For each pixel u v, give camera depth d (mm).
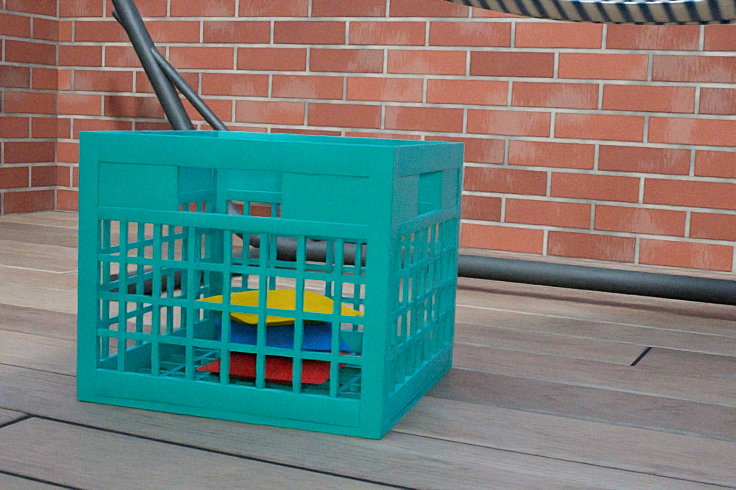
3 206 2892
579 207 2470
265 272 1051
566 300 1904
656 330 1657
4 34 2837
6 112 2871
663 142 2380
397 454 993
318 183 1026
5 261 2072
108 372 1110
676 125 2365
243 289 1410
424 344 1348
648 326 1689
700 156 2350
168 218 1072
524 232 2529
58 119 3059
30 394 1140
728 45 2304
